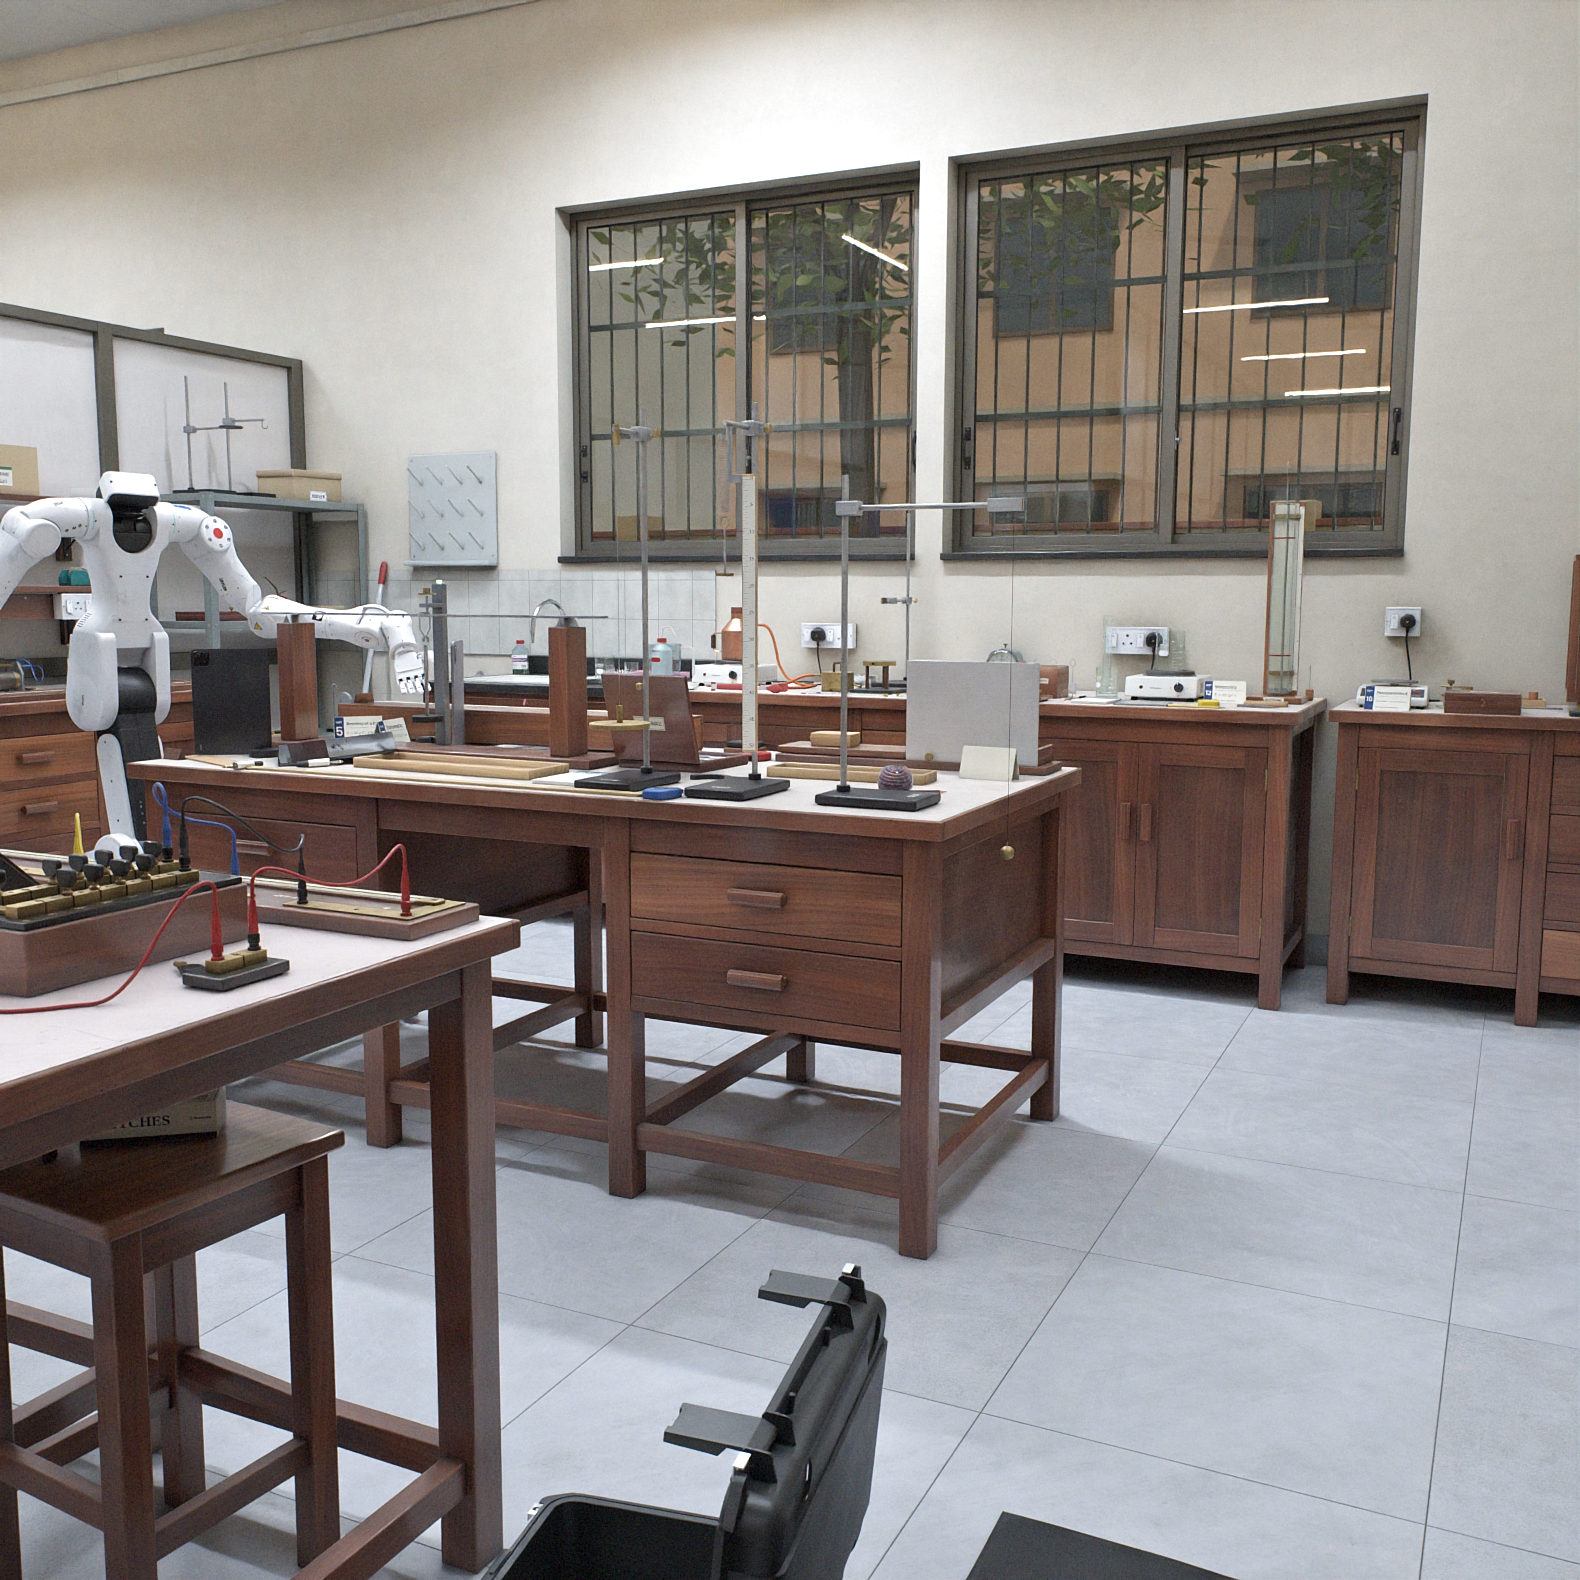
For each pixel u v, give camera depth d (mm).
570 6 5687
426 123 6027
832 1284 1615
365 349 6281
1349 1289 2604
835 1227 2849
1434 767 4219
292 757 3401
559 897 3806
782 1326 2465
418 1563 1866
